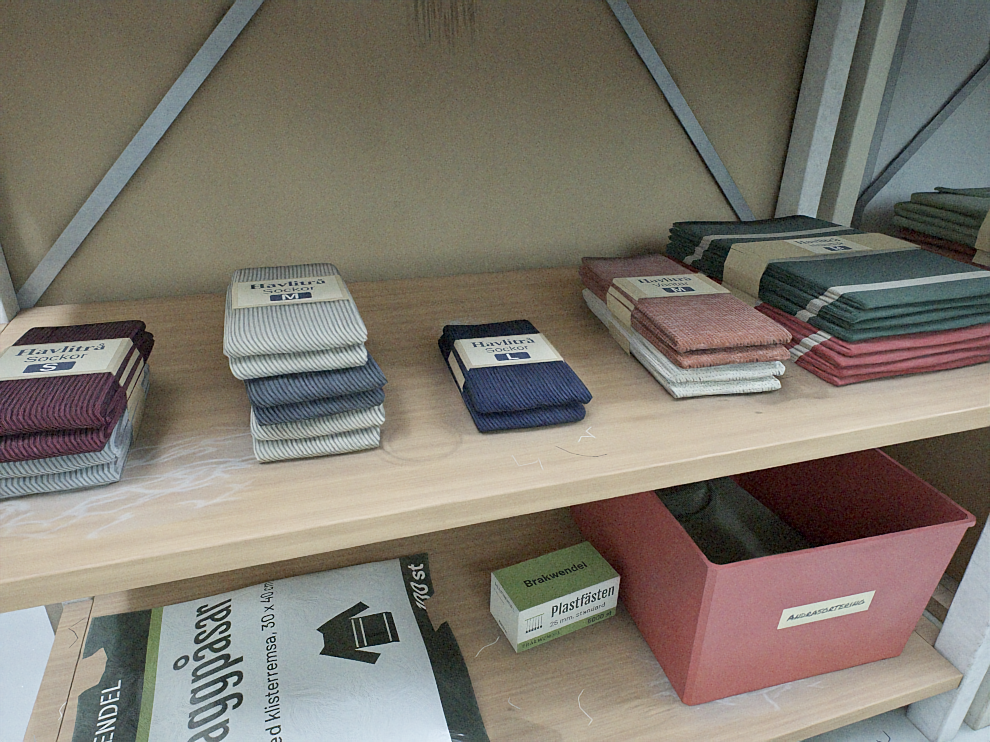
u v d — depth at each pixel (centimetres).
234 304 46.9
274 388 43.5
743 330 55.0
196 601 82.4
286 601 77.7
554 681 74.1
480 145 80.0
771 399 56.8
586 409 54.4
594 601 79.8
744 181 93.6
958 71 97.1
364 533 42.1
